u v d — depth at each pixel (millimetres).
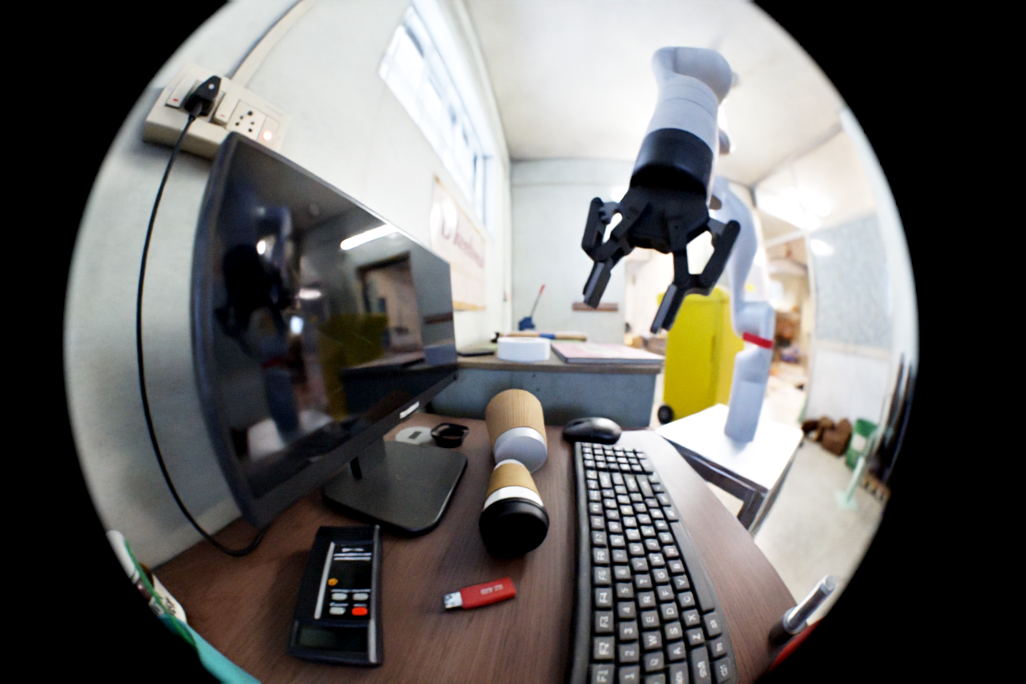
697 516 171
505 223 2146
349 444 163
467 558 168
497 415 340
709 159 107
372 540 154
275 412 103
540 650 80
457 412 640
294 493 104
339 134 271
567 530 198
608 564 132
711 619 50
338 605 86
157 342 84
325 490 221
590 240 188
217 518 115
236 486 69
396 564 153
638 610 86
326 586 98
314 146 234
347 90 246
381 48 264
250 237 86
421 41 544
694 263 2117
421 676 56
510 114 1677
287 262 114
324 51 155
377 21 203
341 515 199
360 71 250
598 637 72
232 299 79
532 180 2441
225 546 94
